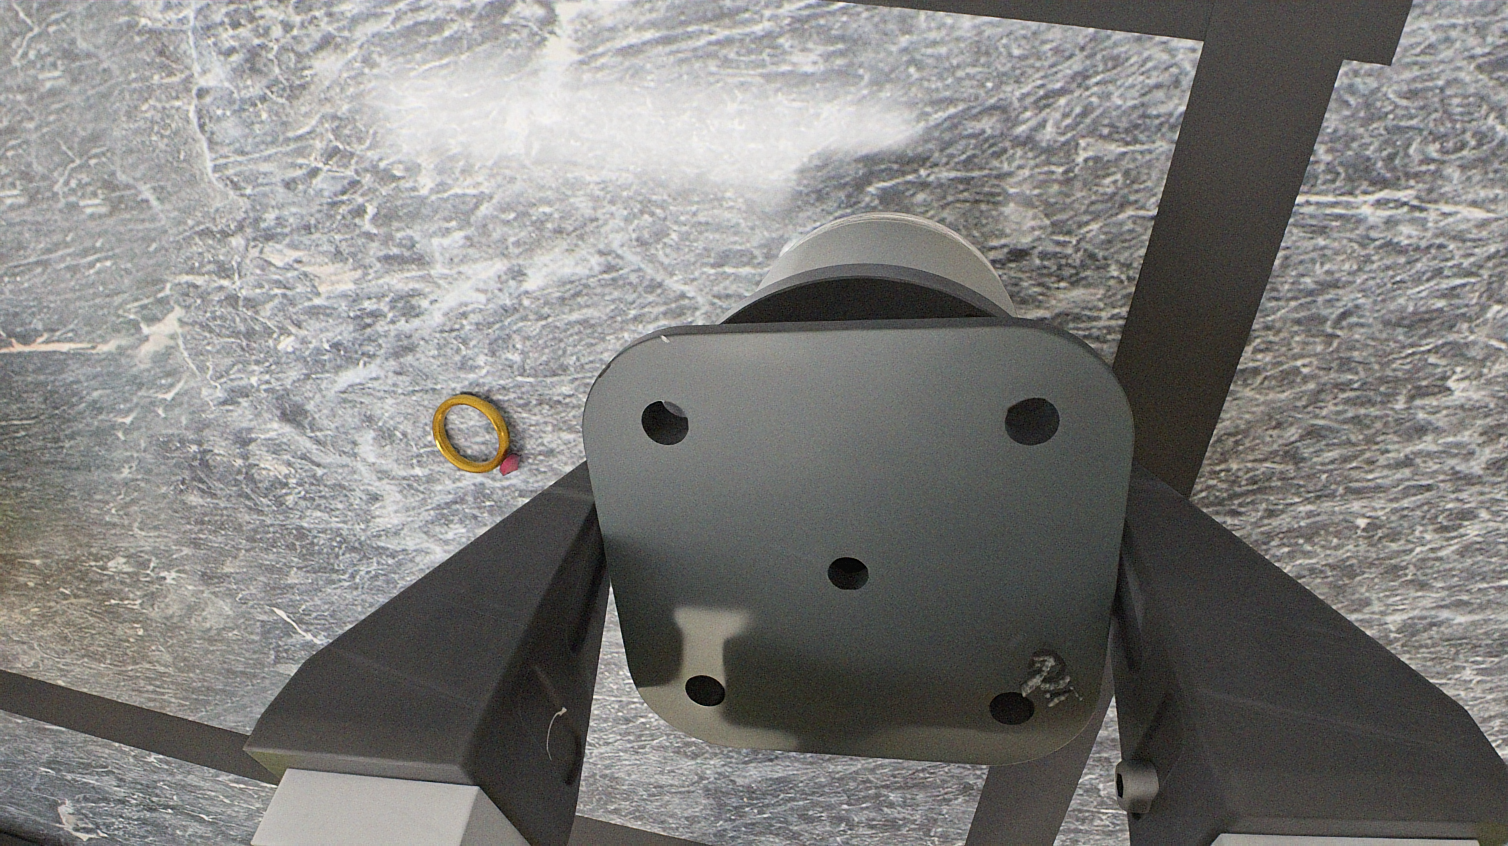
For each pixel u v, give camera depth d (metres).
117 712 0.309
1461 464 0.174
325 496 0.239
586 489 0.122
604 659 0.247
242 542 0.254
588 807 0.279
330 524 0.243
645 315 0.195
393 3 0.173
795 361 0.095
